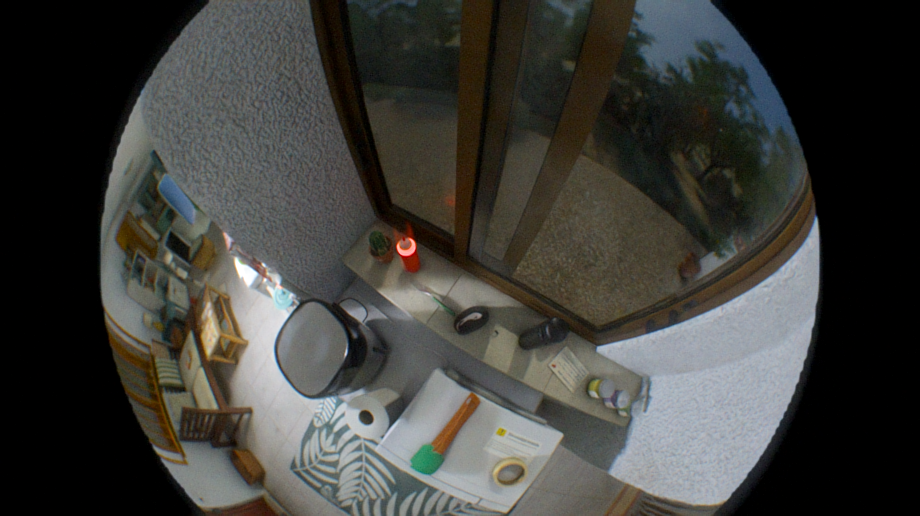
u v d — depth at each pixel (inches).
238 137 8.65
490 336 25.66
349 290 33.99
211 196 8.56
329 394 15.80
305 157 16.79
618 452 15.10
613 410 19.42
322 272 28.21
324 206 23.06
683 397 11.45
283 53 7.01
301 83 10.92
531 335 20.86
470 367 28.85
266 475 22.34
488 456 14.82
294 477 27.02
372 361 22.95
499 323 26.53
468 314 25.57
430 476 13.40
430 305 27.47
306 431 38.70
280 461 29.03
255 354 48.24
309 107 13.54
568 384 22.09
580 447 23.04
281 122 11.87
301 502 20.74
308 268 25.07
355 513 24.55
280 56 7.01
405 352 29.55
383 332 30.86
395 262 30.41
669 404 13.03
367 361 21.41
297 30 6.12
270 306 58.62
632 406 16.78
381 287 28.38
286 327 17.84
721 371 7.49
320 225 23.94
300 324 18.24
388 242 28.50
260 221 15.16
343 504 25.87
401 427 16.20
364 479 33.55
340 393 18.03
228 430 26.42
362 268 29.69
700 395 8.88
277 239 18.25
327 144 18.41
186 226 57.77
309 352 16.88
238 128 8.16
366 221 32.51
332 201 23.91
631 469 10.59
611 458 15.26
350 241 31.26
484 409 17.61
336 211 25.48
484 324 25.77
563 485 32.88
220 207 9.94
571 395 21.38
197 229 68.11
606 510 21.28
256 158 11.56
